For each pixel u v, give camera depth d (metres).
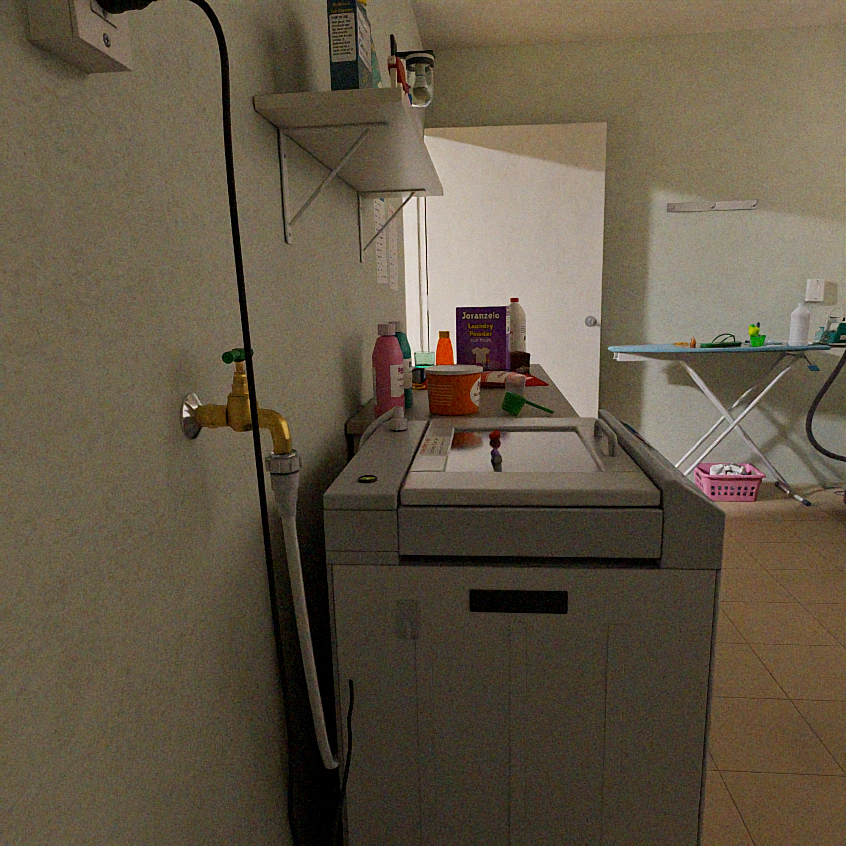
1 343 0.443
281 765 1.035
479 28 3.257
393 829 1.018
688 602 0.893
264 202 0.973
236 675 0.853
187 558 0.716
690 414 3.806
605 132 3.396
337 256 1.449
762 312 3.650
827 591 2.471
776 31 3.357
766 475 3.837
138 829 0.612
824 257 3.559
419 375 2.069
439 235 3.526
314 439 1.246
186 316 0.717
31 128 0.474
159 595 0.654
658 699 0.928
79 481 0.527
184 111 0.716
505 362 2.203
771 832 1.388
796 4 3.079
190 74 0.731
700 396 3.779
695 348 3.329
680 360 3.539
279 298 1.041
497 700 0.953
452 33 3.311
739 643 2.127
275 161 1.025
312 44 1.250
